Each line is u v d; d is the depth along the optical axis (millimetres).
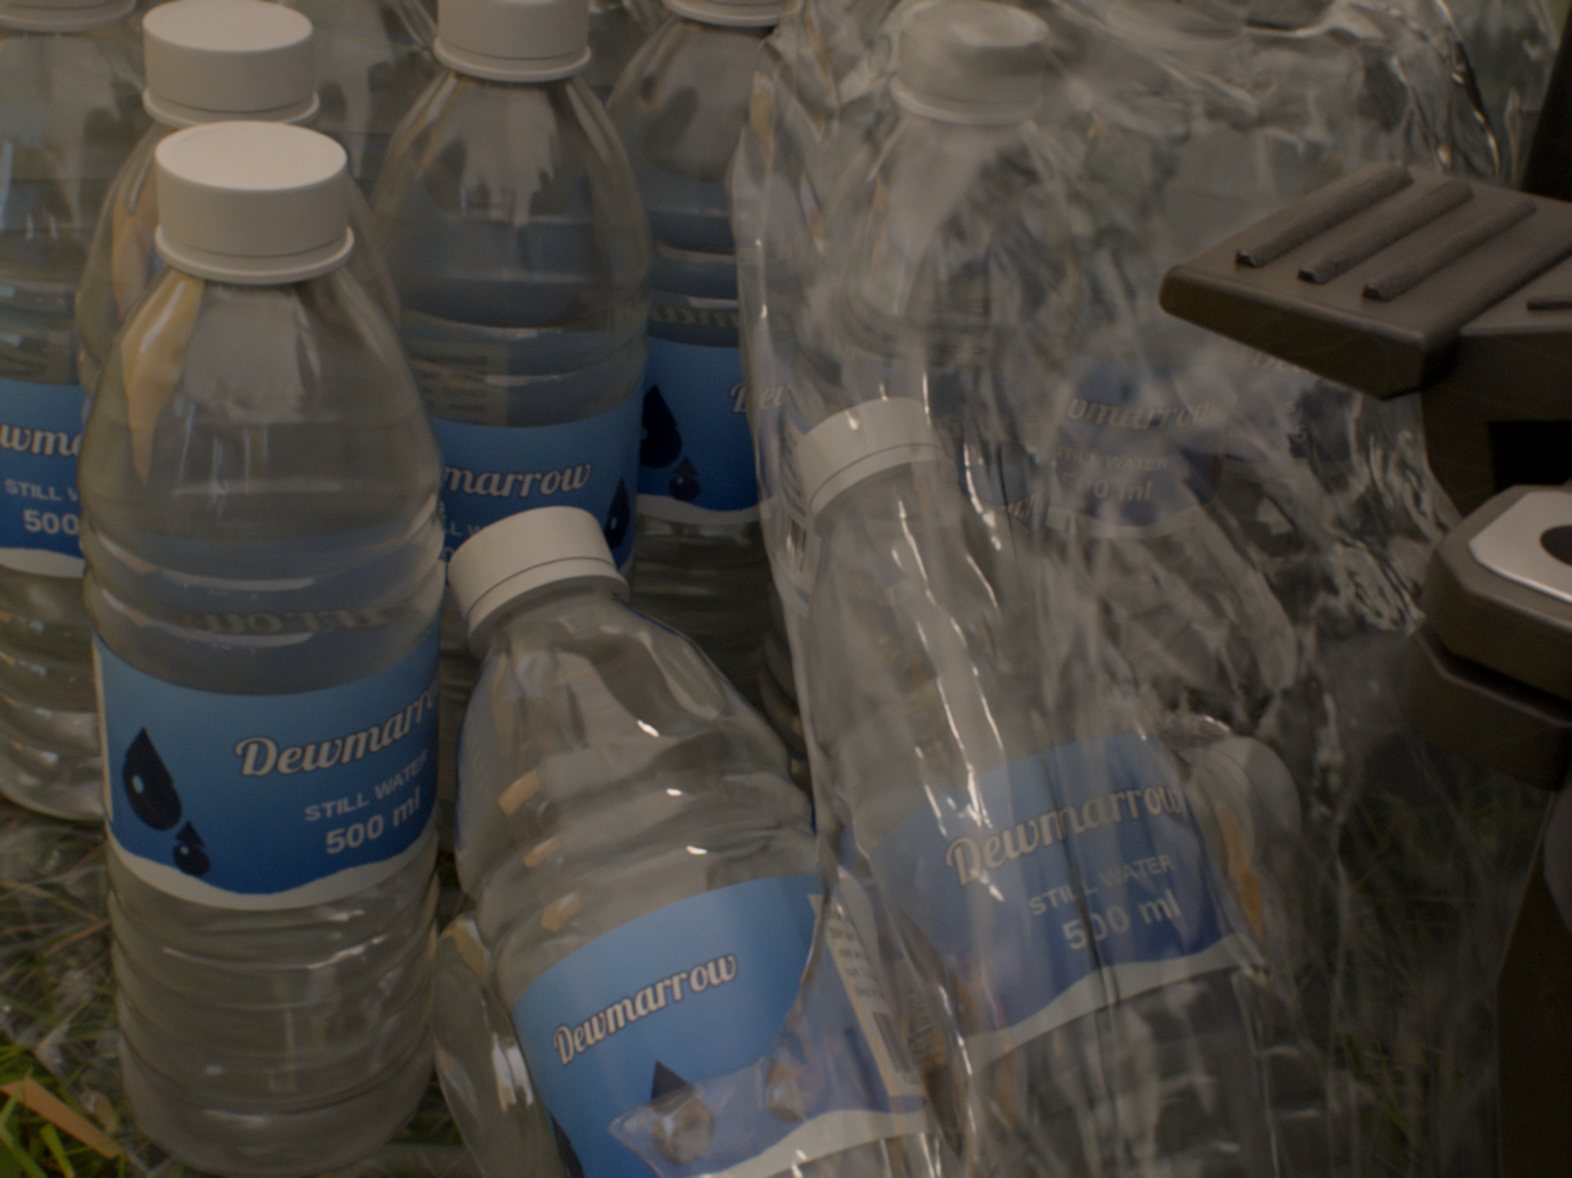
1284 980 556
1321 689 667
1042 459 520
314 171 389
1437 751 612
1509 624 222
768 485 572
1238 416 612
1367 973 561
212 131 399
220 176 383
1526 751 226
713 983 385
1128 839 429
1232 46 539
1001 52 476
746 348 549
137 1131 484
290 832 427
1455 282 289
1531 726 224
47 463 511
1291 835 553
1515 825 582
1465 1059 538
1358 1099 523
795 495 530
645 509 572
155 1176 474
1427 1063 536
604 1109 385
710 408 555
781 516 540
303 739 418
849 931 408
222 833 426
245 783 420
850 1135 378
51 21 478
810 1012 387
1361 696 665
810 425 517
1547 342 273
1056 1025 418
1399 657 614
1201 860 438
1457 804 624
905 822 441
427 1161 483
